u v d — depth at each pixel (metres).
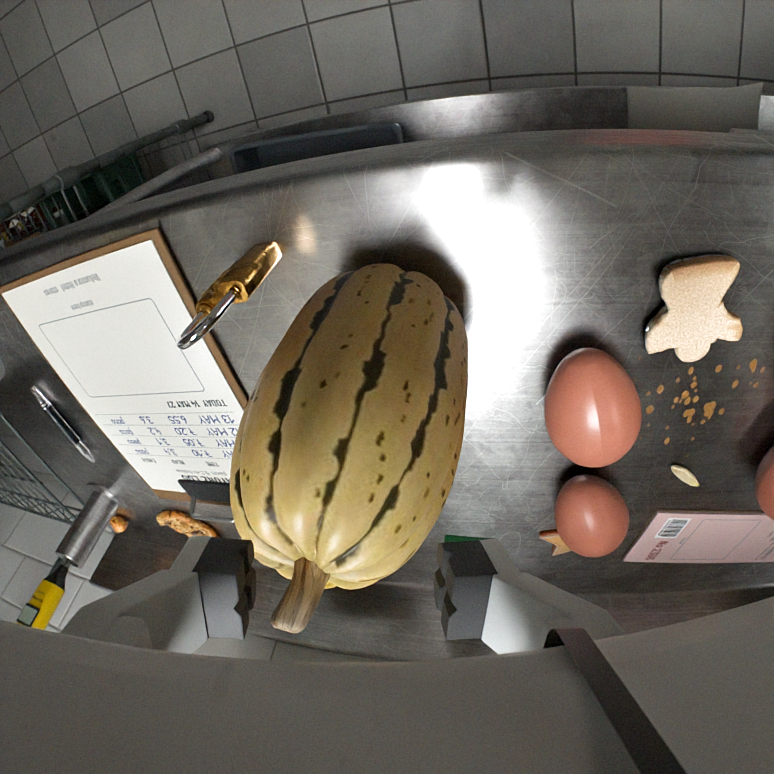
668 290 0.200
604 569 0.430
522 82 0.844
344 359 0.153
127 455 0.453
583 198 0.195
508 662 0.050
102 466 0.504
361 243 0.238
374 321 0.171
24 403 0.449
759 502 0.262
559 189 0.195
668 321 0.211
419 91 0.906
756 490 0.264
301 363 0.159
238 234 0.248
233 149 0.775
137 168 0.960
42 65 0.944
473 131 0.762
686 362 0.242
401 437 0.143
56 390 0.410
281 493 0.132
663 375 0.252
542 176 0.193
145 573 0.609
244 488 0.140
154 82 0.969
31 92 1.005
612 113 0.675
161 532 0.608
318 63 0.897
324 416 0.139
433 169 0.202
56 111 1.046
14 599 0.617
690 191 0.177
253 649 0.521
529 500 0.366
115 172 0.895
